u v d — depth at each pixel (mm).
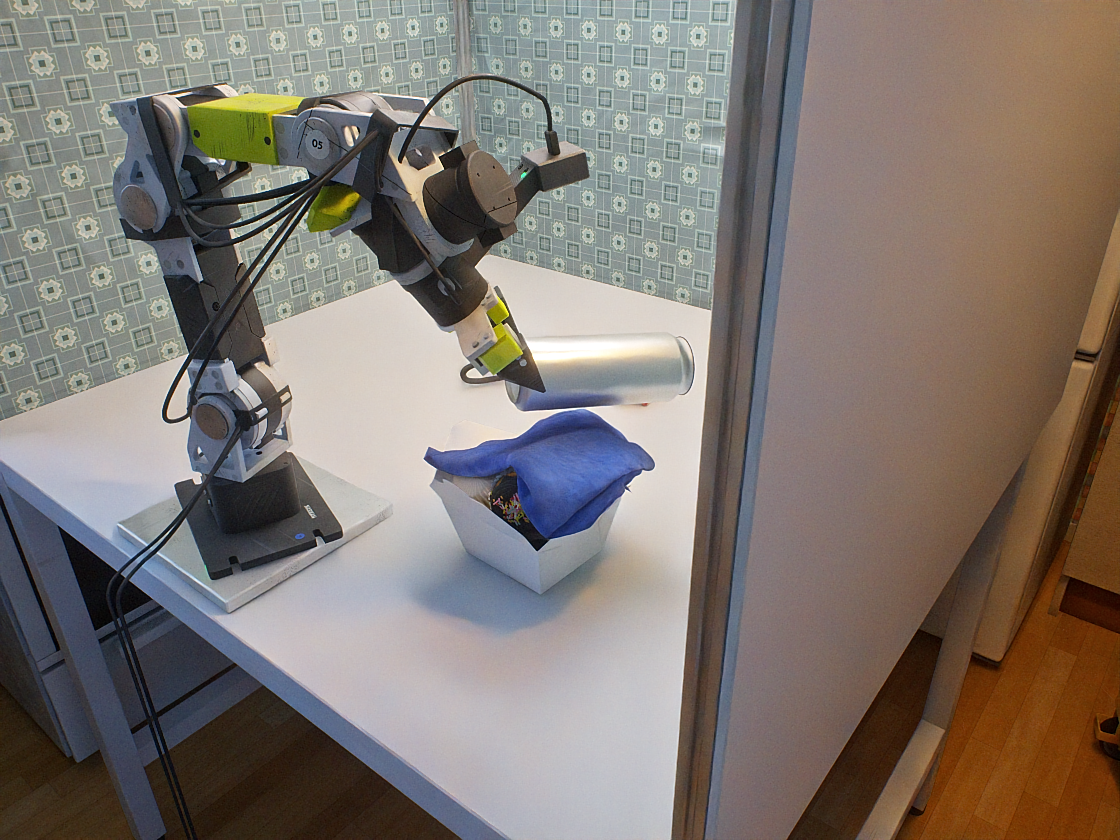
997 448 812
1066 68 559
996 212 523
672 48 1283
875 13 293
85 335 1160
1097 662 1814
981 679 1775
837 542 457
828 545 445
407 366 1240
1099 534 1788
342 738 721
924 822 1488
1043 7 467
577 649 738
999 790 1543
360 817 1507
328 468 999
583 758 639
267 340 817
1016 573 1650
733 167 291
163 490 961
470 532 824
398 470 993
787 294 305
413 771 635
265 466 850
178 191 682
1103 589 1872
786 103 271
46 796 1550
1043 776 1568
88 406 1140
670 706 682
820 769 599
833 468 412
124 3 1078
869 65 303
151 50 1119
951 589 1751
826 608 480
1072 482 1810
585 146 1449
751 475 336
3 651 1586
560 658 729
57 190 1080
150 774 1589
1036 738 1642
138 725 1690
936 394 540
